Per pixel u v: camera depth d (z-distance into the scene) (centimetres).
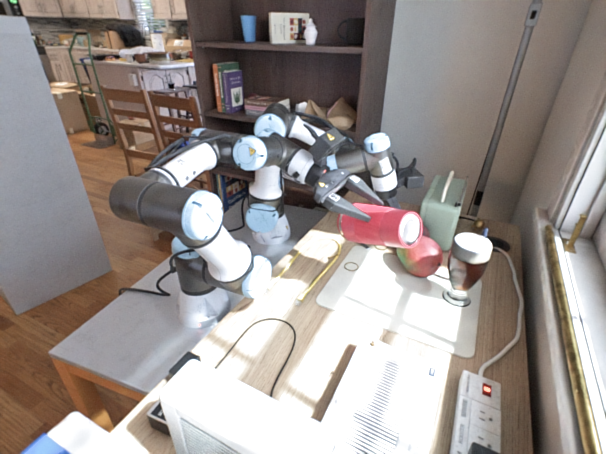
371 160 86.0
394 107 153.9
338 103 151.1
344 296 81.4
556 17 117.8
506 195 148.8
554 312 55.4
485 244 71.5
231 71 157.3
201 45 149.6
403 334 71.5
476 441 51.0
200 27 151.4
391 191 91.8
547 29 120.1
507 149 141.1
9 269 171.8
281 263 93.3
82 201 188.1
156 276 97.5
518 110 133.7
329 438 33.5
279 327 73.4
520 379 63.3
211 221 53.2
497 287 85.4
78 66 696.8
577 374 43.9
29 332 171.1
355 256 95.7
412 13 135.6
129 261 222.2
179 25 617.2
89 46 387.0
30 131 161.2
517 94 131.7
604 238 68.4
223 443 35.4
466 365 65.6
